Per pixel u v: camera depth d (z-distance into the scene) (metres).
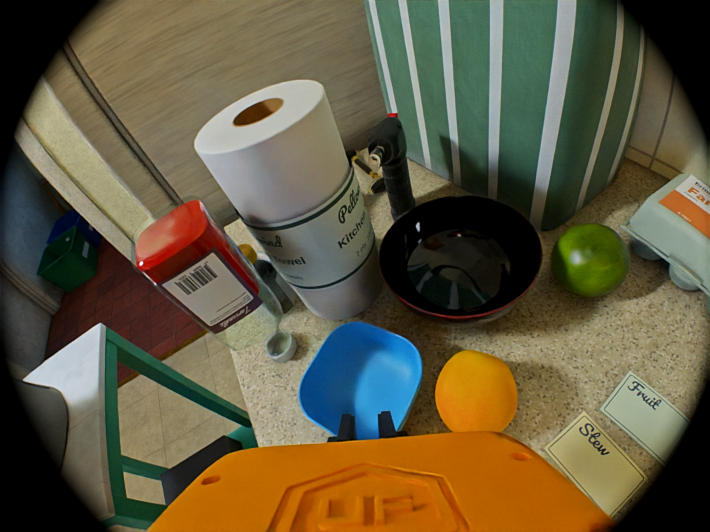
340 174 0.259
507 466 0.073
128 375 1.575
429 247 0.369
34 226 2.286
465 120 0.363
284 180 0.227
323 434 0.293
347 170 0.271
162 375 0.703
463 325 0.267
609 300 0.298
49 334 1.997
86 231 2.446
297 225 0.254
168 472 0.879
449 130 0.400
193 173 0.506
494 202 0.325
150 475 0.904
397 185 0.395
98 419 0.441
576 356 0.276
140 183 0.474
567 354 0.279
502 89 0.294
